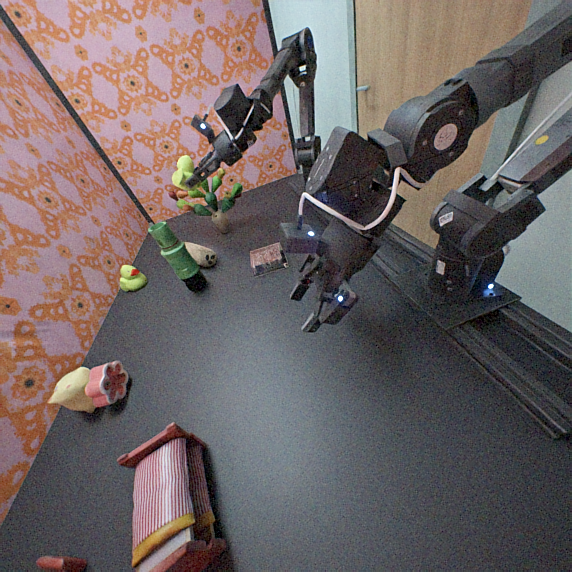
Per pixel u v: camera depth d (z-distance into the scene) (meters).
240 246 0.770
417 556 0.218
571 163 0.248
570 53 0.186
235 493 0.287
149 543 0.211
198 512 0.257
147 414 0.397
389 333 0.397
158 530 0.216
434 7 0.760
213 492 0.293
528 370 0.306
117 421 0.401
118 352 0.532
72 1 0.723
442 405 0.301
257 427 0.337
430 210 1.098
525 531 0.213
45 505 0.331
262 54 0.917
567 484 0.227
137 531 0.221
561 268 0.703
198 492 0.273
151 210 1.148
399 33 0.916
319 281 0.318
